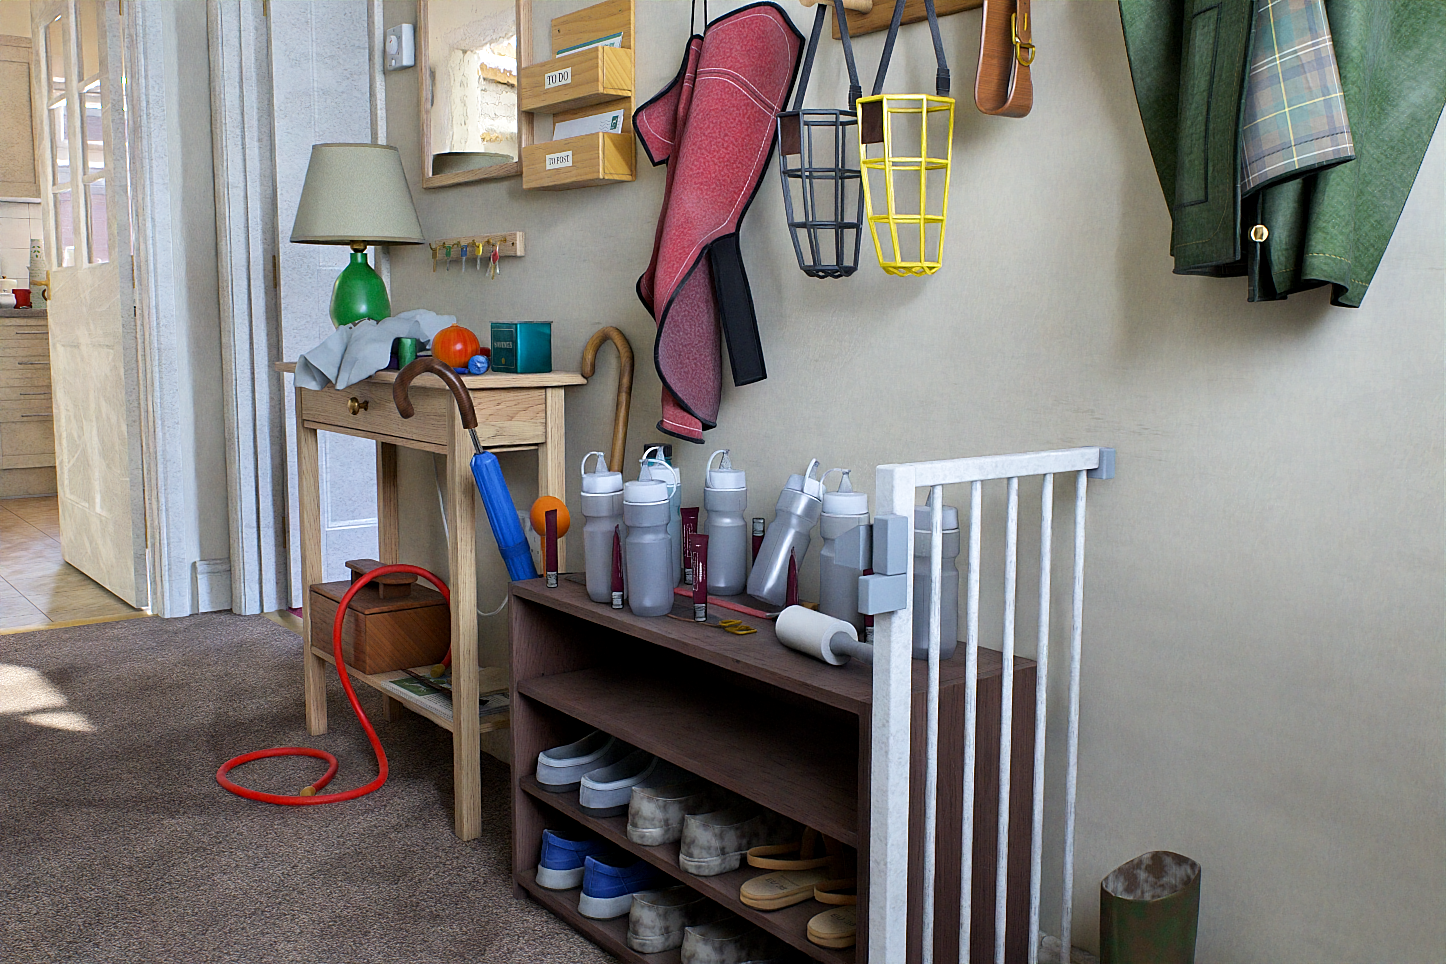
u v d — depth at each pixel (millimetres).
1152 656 1507
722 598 1955
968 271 1684
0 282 6755
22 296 6669
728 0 2027
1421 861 1281
